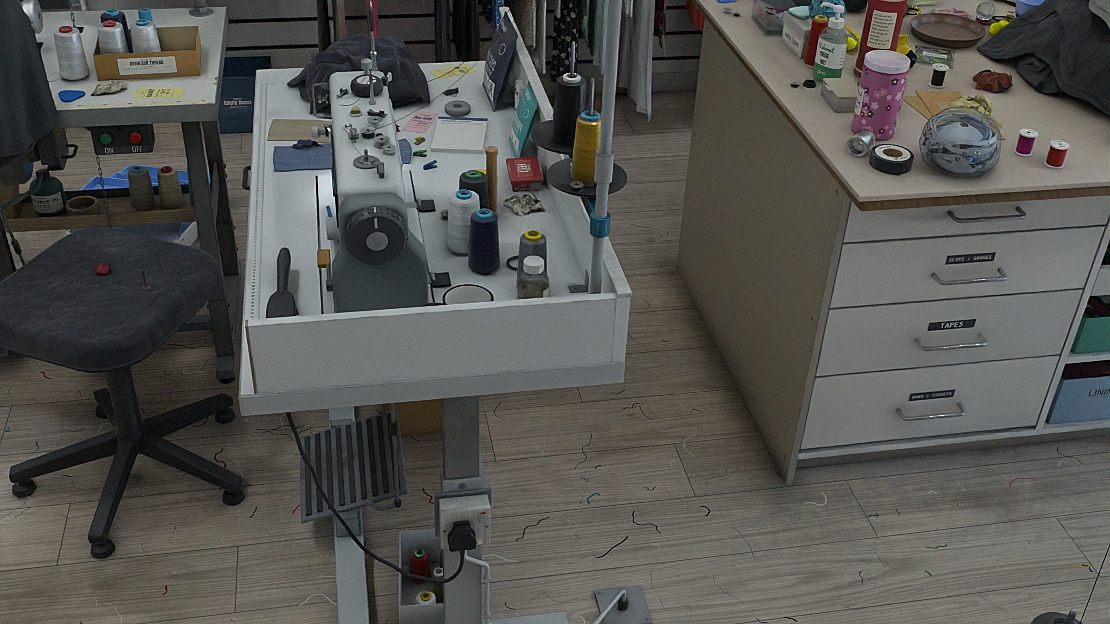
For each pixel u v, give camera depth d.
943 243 2.389
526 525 2.563
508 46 2.470
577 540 2.531
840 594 2.432
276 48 4.136
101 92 2.477
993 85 2.537
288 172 2.273
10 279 2.363
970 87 2.568
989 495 2.698
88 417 2.805
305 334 1.667
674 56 4.441
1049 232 2.426
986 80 2.552
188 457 2.566
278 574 2.419
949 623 2.379
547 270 2.016
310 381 1.715
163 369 2.969
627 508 2.618
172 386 2.914
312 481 2.515
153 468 2.667
